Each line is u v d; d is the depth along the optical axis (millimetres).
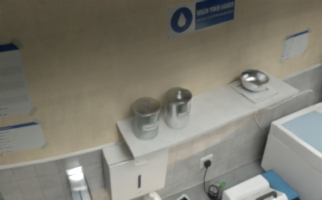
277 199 930
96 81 877
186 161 1108
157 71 918
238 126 1124
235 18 937
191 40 914
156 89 941
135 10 836
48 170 945
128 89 913
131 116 953
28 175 934
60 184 981
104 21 824
